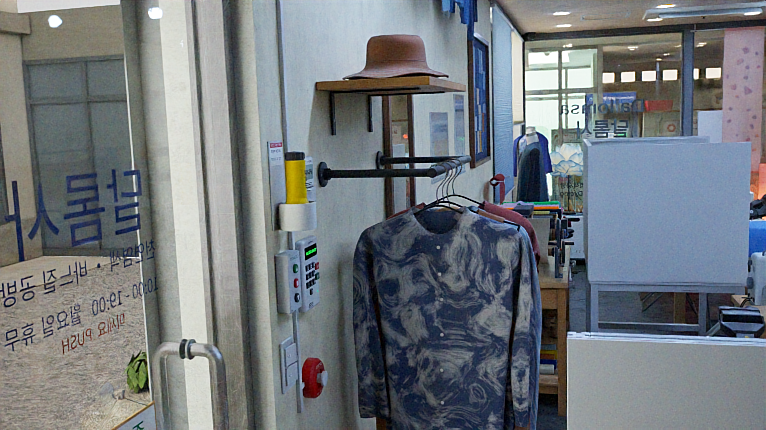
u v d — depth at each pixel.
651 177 4.175
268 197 1.650
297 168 1.654
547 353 4.760
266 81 1.641
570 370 1.338
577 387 1.339
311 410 1.910
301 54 1.847
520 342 1.942
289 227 1.653
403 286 2.007
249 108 1.604
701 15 6.803
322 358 1.992
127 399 1.241
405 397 2.051
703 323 5.324
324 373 1.864
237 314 1.632
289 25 1.771
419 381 2.046
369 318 2.044
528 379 1.954
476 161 4.828
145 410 1.290
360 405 2.097
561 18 7.236
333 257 2.082
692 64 8.131
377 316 2.122
